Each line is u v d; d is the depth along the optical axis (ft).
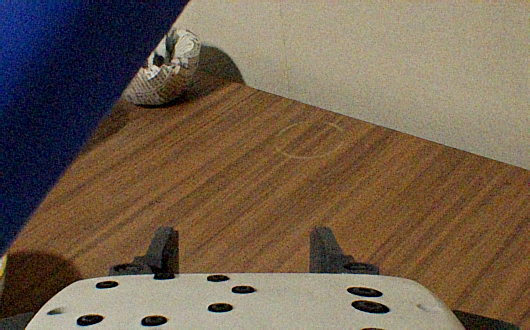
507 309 1.754
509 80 2.196
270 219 2.144
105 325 0.484
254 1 2.746
